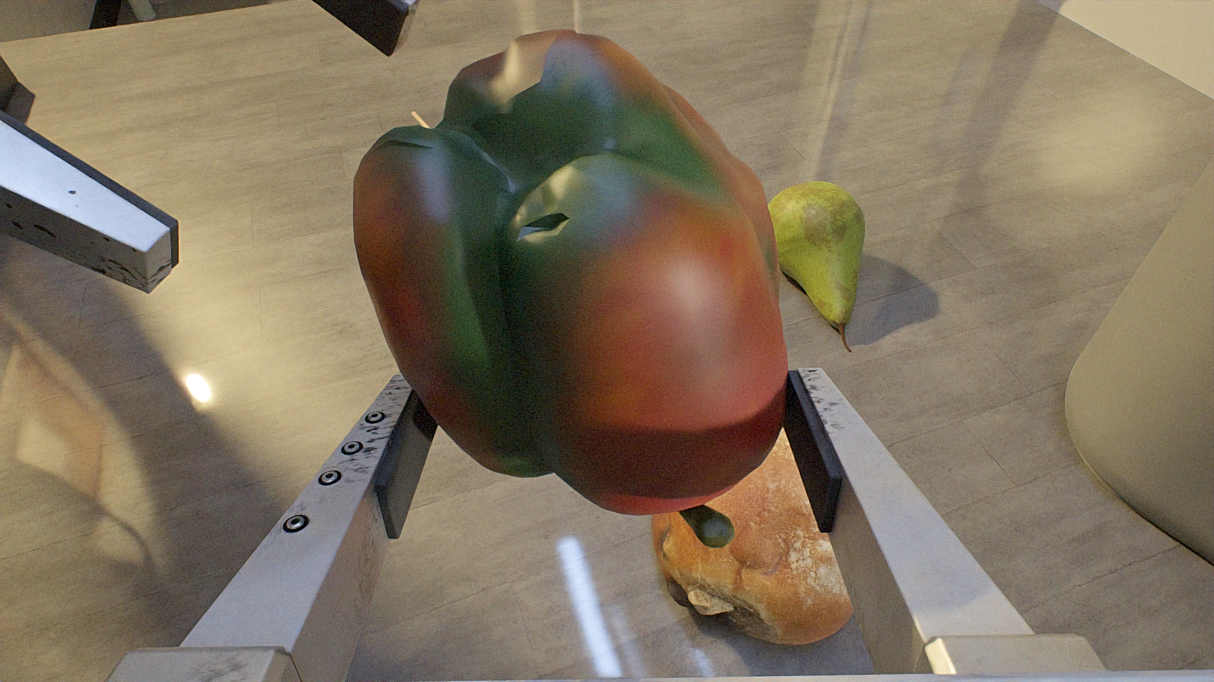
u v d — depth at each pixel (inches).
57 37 25.85
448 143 3.68
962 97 23.34
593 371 3.72
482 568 12.46
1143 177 20.39
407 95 23.24
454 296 3.69
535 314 3.57
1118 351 12.36
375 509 4.45
